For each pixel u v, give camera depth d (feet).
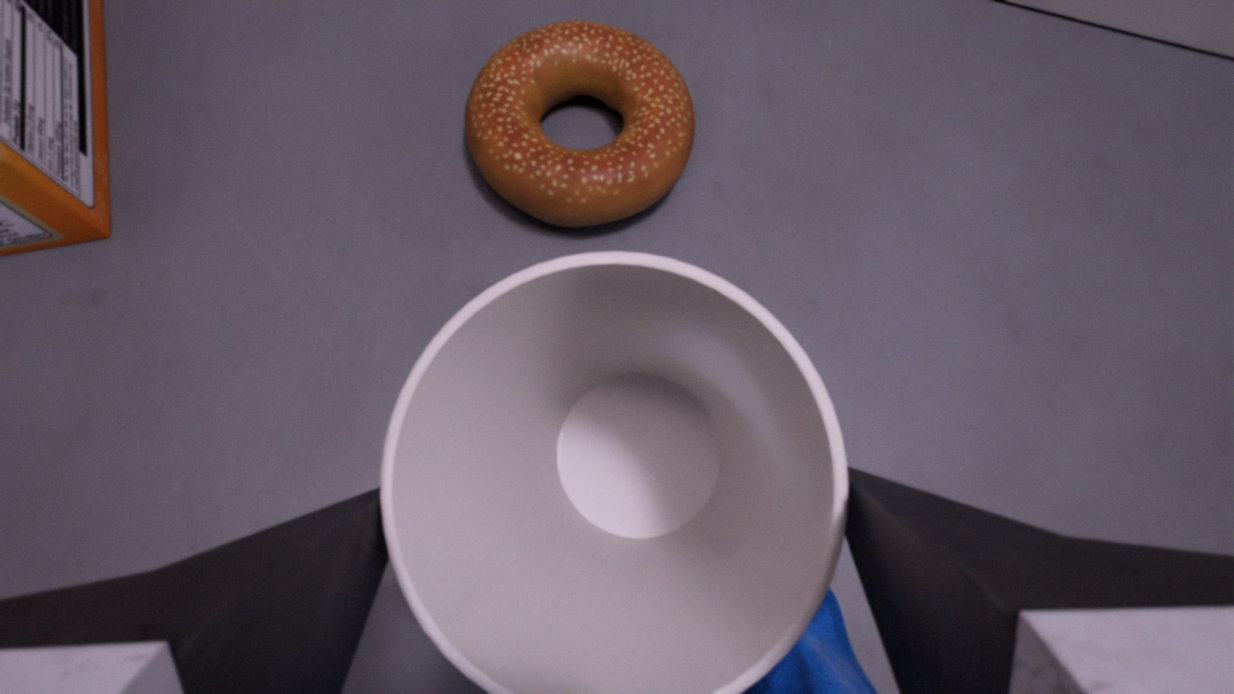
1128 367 0.999
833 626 0.846
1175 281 1.052
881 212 1.062
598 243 1.014
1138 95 1.170
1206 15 1.153
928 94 1.145
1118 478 0.942
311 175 1.022
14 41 0.861
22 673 0.209
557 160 0.923
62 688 0.202
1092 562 0.248
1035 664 0.203
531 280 0.395
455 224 1.010
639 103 0.983
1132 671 0.187
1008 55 1.183
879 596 0.338
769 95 1.125
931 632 0.276
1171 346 1.015
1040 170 1.107
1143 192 1.104
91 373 0.904
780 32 1.170
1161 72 1.190
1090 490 0.934
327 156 1.035
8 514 0.841
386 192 1.021
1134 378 0.994
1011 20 1.210
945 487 0.923
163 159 1.016
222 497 0.862
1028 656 0.207
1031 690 0.206
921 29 1.191
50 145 0.882
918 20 1.198
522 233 1.012
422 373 0.392
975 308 1.016
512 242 1.006
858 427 0.944
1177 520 0.928
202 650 0.233
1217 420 0.980
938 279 1.029
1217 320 1.034
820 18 1.186
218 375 0.913
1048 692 0.197
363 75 1.088
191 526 0.848
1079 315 1.023
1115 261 1.058
